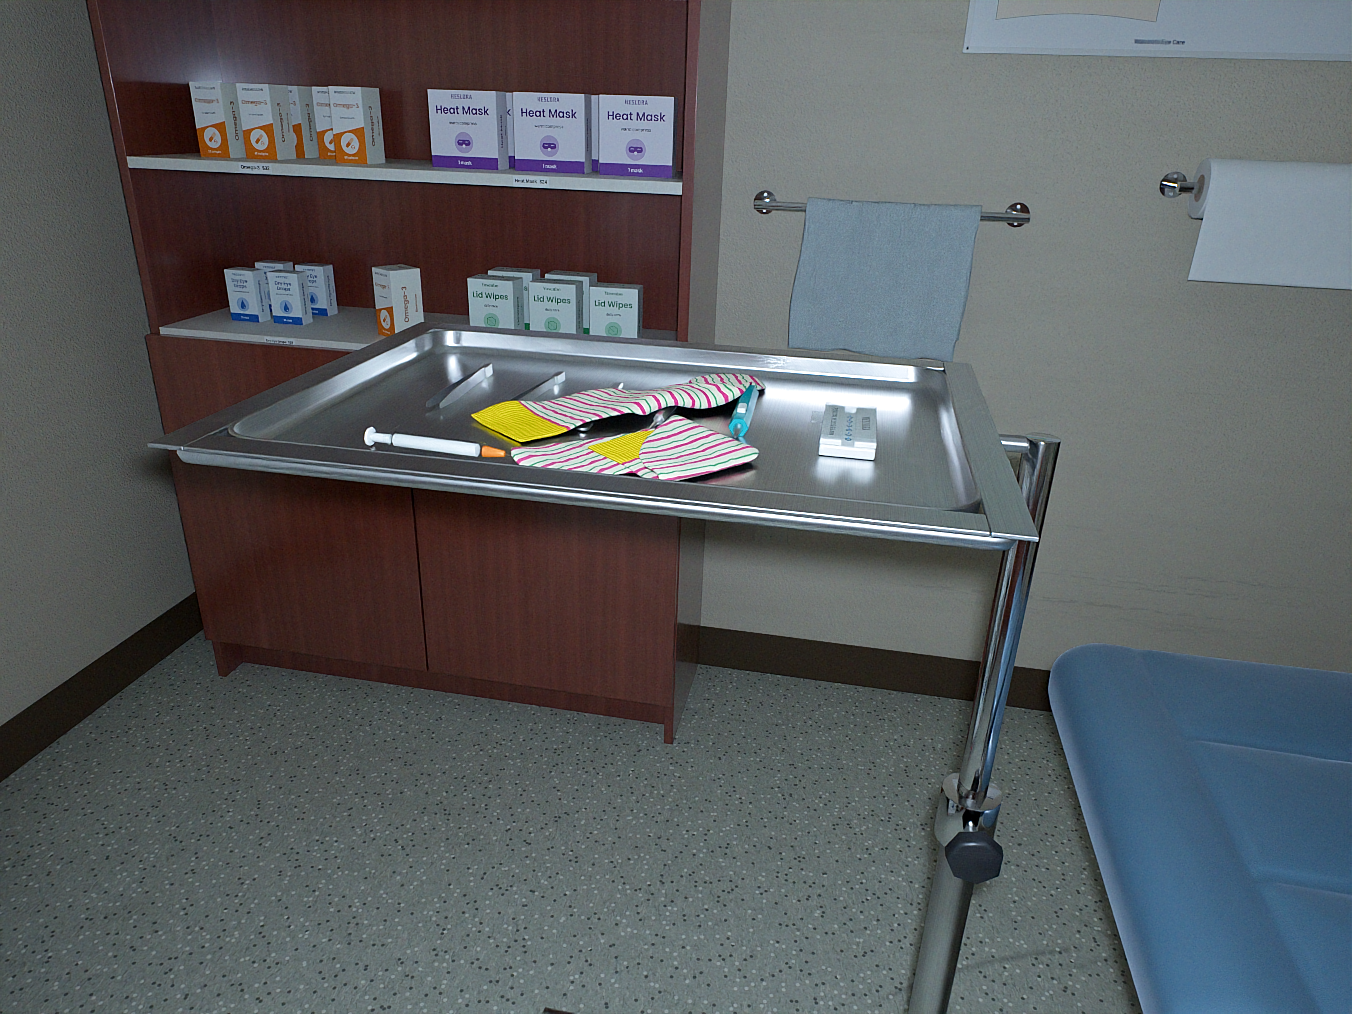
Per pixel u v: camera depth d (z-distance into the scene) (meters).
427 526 1.716
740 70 1.608
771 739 1.849
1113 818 0.769
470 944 1.374
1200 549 1.773
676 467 0.546
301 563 1.807
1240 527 1.742
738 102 1.628
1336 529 1.709
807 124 1.620
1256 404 1.653
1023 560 0.627
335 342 1.628
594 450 0.582
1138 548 1.796
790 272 1.723
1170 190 1.545
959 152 1.590
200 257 1.773
